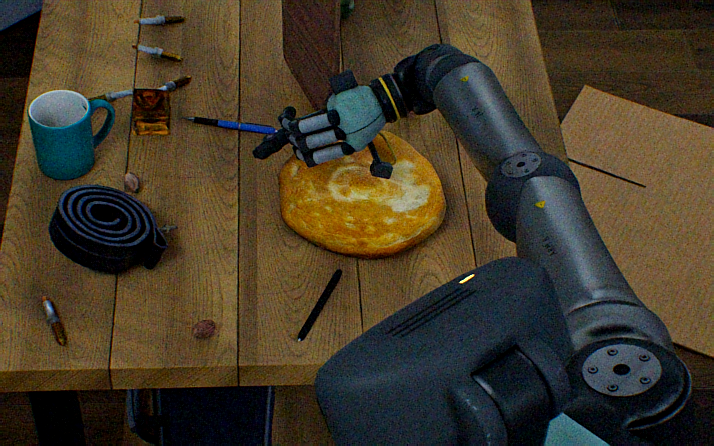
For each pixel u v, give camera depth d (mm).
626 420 1131
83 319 1724
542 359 869
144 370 1677
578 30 3497
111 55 2090
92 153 1898
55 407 1780
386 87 1771
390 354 859
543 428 881
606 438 1117
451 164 1943
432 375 846
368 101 1766
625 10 3562
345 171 1858
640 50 3447
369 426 853
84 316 1727
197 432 2190
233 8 2181
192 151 1946
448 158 1952
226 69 2075
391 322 907
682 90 3343
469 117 1599
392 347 868
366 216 1805
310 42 1945
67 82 2043
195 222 1848
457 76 1666
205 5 2185
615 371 1168
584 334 1219
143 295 1754
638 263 2925
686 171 3131
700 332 2796
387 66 2092
